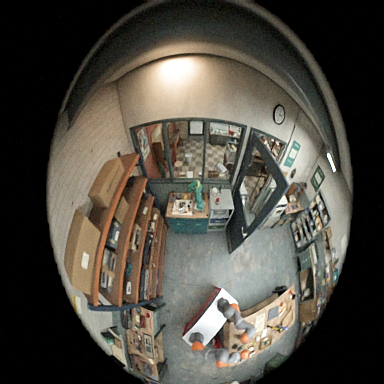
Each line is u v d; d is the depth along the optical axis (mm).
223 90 948
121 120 1006
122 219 912
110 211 598
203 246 2340
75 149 267
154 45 153
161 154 2562
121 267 640
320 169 1122
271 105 940
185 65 735
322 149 906
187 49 527
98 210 575
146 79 762
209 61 705
